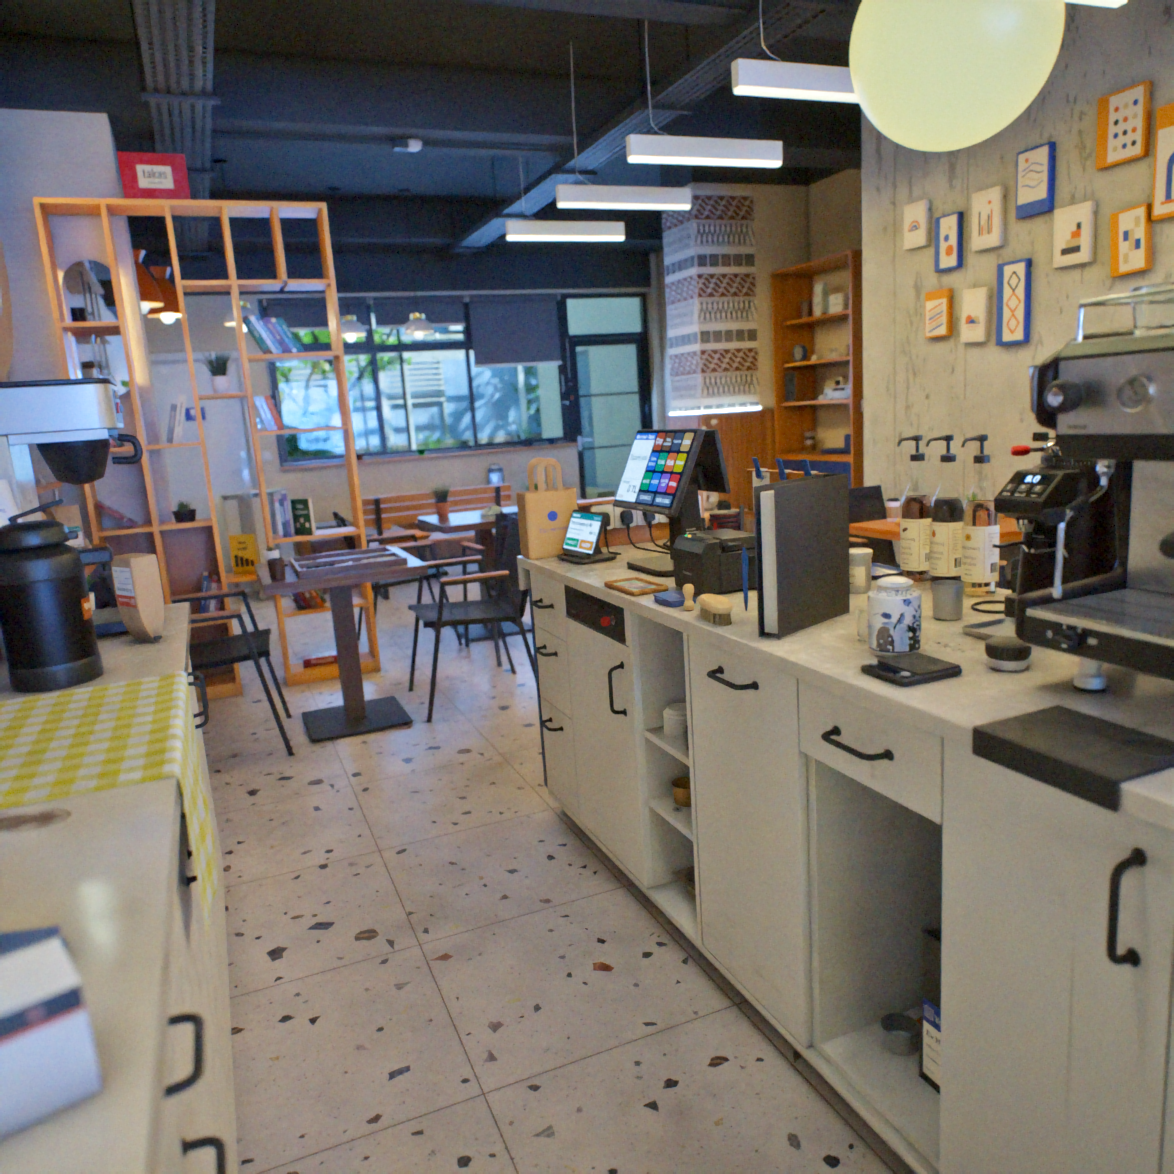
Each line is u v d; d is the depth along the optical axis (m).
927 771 1.341
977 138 1.519
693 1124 1.737
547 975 2.229
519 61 4.986
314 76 4.733
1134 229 3.466
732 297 7.014
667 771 2.372
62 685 1.727
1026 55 1.394
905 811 1.749
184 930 1.273
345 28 4.421
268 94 4.665
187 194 4.373
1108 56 3.502
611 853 2.611
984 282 4.189
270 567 3.784
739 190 6.896
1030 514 1.567
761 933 1.868
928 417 4.627
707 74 4.223
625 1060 1.920
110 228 4.324
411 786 3.445
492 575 4.135
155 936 0.843
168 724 1.456
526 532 2.861
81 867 0.992
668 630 2.306
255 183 7.048
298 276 8.195
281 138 4.917
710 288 6.930
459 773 3.539
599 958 2.283
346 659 4.160
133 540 4.702
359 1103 1.851
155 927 0.859
